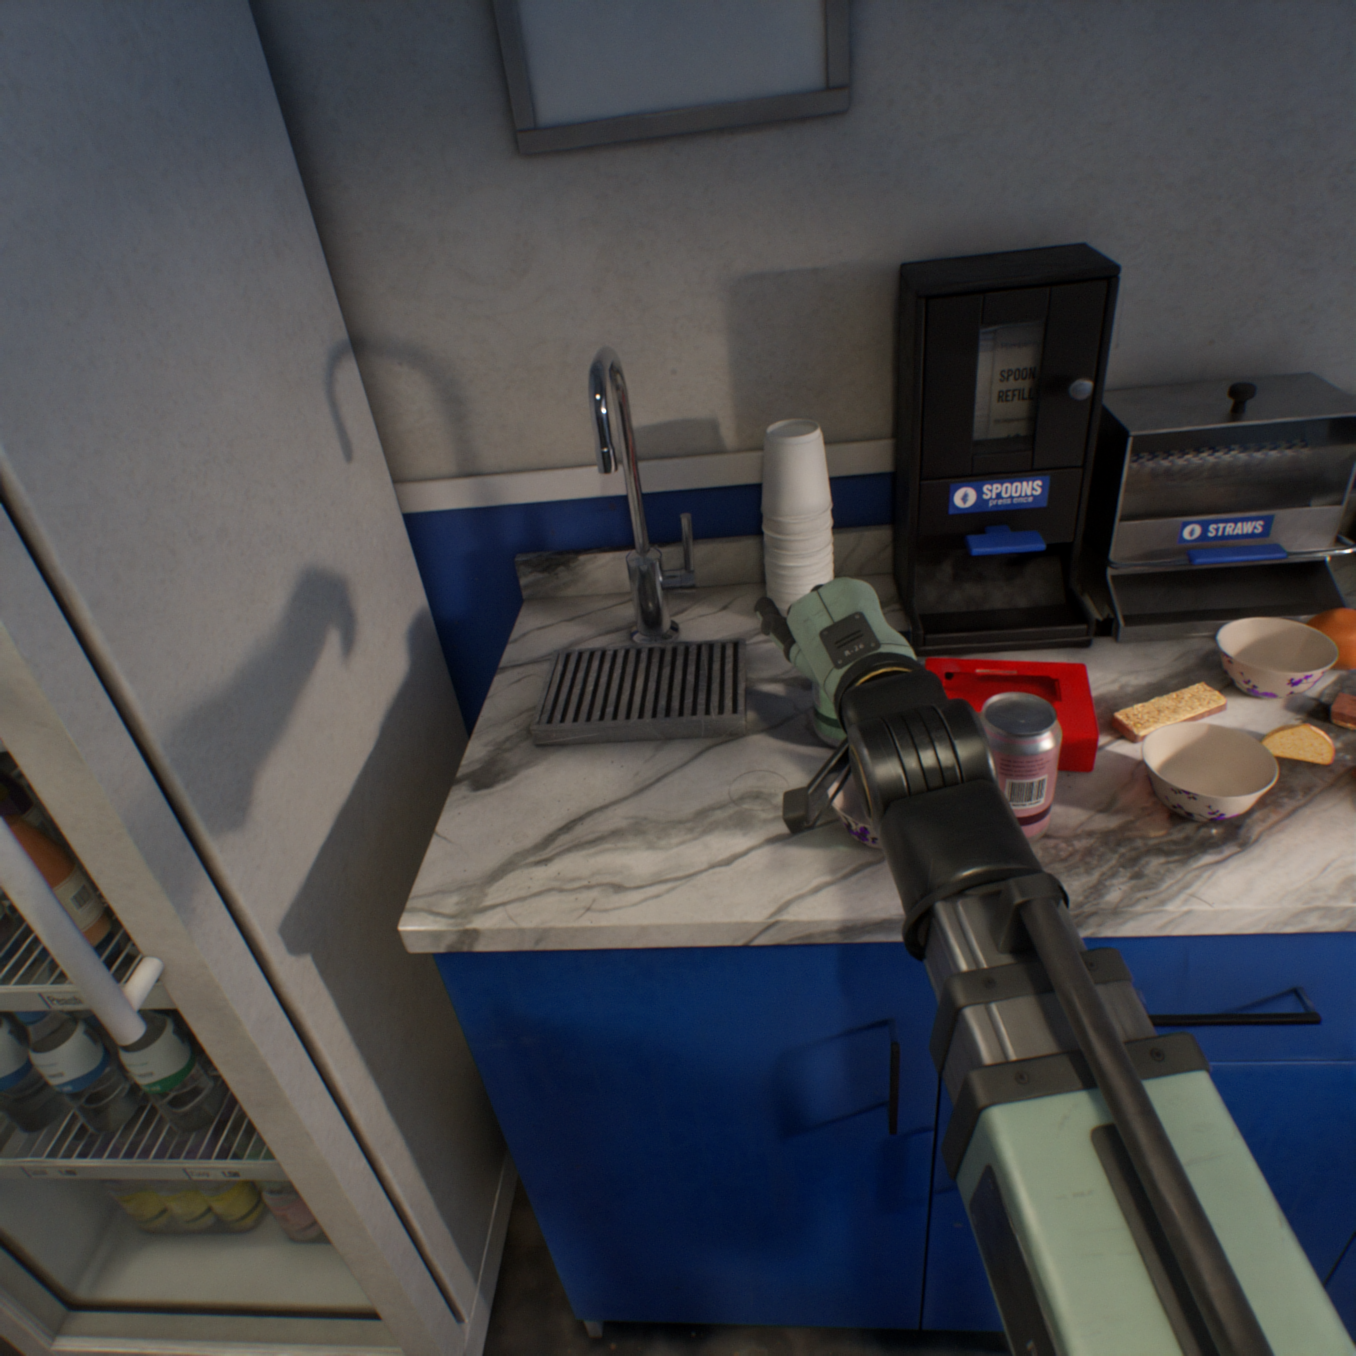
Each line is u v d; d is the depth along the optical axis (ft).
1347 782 2.615
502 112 3.098
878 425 3.604
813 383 3.530
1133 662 3.189
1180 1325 1.029
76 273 2.121
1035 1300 1.113
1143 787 2.695
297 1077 2.846
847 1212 3.420
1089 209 3.139
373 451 3.652
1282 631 3.010
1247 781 2.565
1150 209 3.126
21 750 2.057
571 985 2.780
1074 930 1.430
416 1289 3.600
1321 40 2.840
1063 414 3.075
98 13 2.242
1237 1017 2.507
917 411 3.103
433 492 3.855
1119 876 2.439
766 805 2.823
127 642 2.218
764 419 3.622
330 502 3.274
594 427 2.774
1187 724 2.652
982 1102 1.218
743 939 2.512
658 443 3.706
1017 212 3.159
